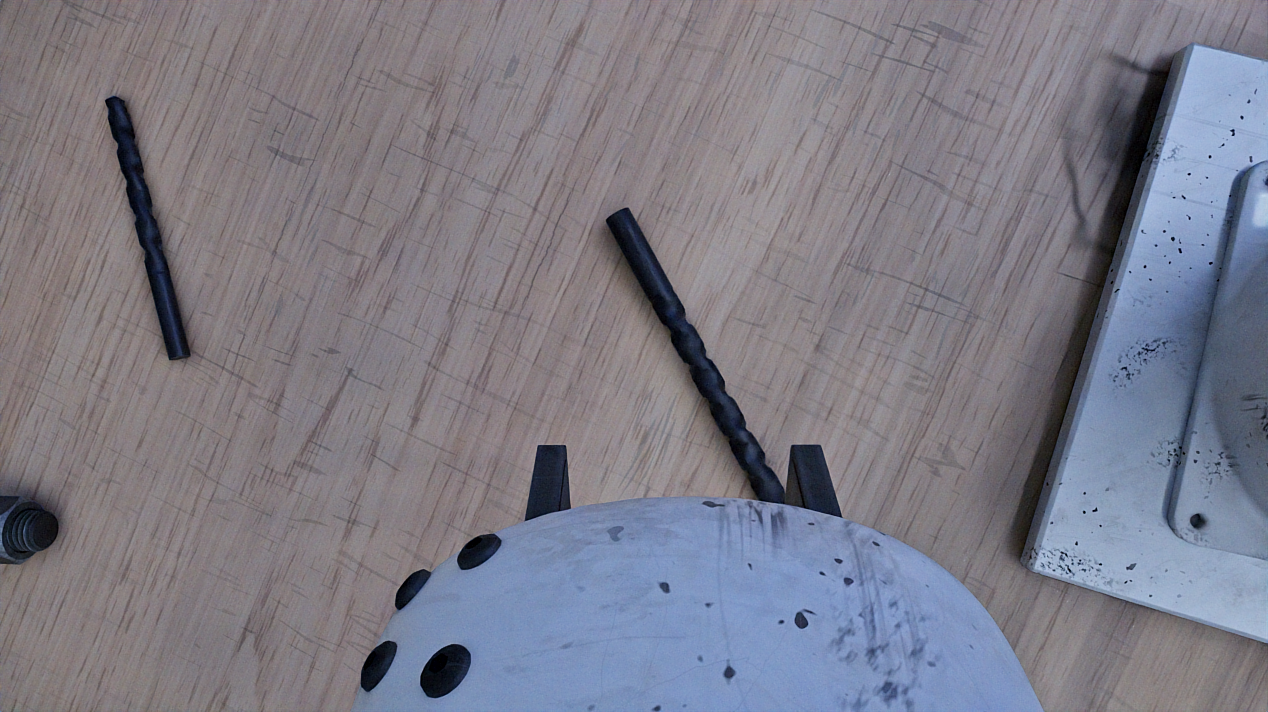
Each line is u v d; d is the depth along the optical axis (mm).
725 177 305
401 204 320
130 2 333
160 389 331
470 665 74
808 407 301
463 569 87
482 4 316
